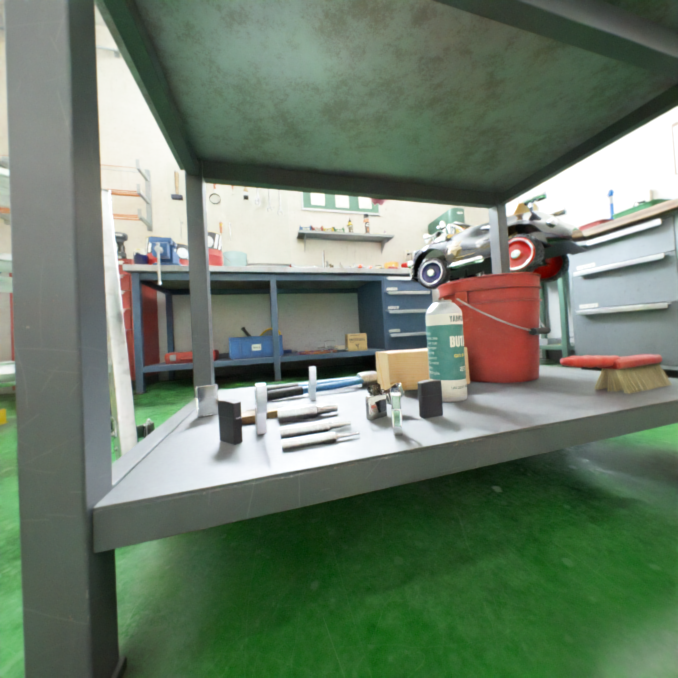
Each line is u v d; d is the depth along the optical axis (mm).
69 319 227
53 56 230
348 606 317
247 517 266
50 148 227
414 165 834
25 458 216
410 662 260
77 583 223
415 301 2431
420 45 485
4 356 2190
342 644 278
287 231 2803
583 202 2186
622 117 684
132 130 2485
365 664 260
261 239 2730
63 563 221
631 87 597
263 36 457
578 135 741
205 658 273
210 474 281
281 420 444
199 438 389
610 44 452
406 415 443
